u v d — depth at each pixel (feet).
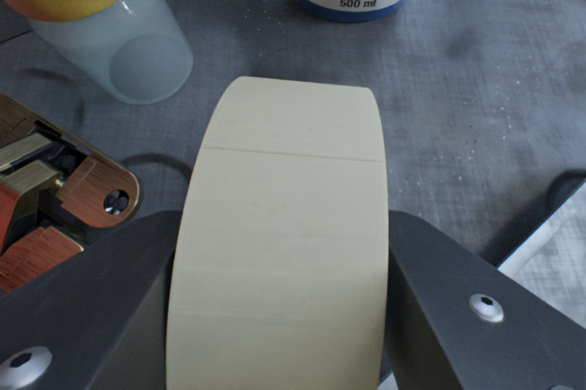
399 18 0.810
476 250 0.625
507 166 0.693
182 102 0.682
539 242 0.542
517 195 0.672
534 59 0.800
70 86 0.674
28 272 0.457
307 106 0.301
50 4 0.408
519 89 0.765
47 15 0.423
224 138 0.260
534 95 0.762
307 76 0.729
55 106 0.656
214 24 0.758
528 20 0.843
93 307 0.175
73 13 0.430
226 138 0.261
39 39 0.706
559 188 0.685
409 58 0.770
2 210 0.456
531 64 0.794
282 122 0.279
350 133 0.278
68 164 0.618
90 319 0.167
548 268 0.618
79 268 0.205
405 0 0.832
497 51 0.799
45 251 0.468
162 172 0.628
